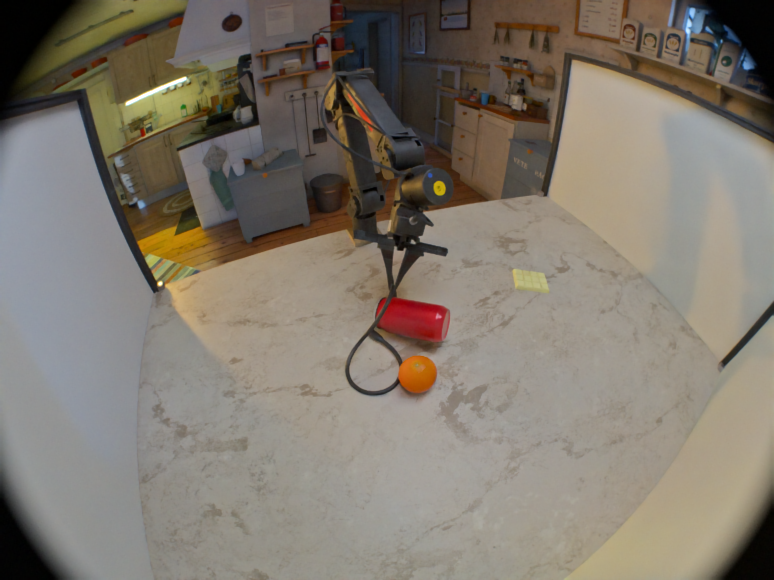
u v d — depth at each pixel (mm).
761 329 311
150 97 2394
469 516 344
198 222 2440
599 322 590
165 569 230
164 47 1871
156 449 381
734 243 375
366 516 350
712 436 252
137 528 253
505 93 2111
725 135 304
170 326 585
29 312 190
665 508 214
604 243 823
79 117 288
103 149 2435
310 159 2361
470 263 729
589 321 594
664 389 447
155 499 315
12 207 157
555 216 921
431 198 468
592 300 640
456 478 388
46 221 235
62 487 156
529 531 314
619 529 274
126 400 400
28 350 176
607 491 332
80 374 283
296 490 372
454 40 2413
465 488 376
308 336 576
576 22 1152
